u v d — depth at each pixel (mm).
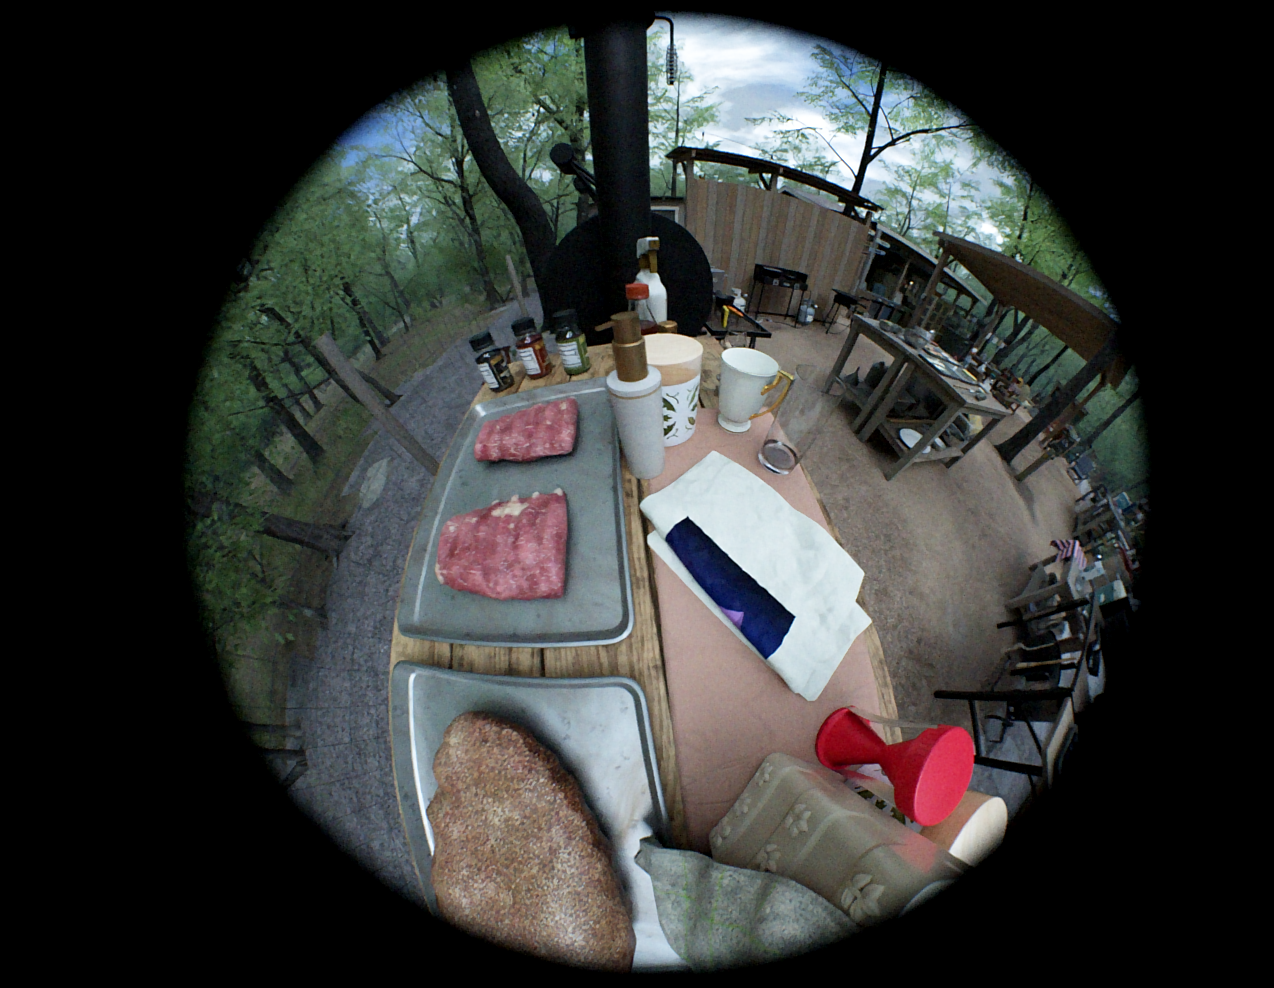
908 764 59
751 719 174
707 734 168
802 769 116
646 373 214
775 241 2329
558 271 563
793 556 258
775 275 2477
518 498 290
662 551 273
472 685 179
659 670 206
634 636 225
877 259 4891
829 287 2903
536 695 183
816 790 82
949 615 866
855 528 1242
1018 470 1611
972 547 1088
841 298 2630
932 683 678
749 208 1930
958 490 1395
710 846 87
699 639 222
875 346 3184
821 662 194
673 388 277
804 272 2723
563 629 224
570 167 388
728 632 225
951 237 1417
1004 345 4612
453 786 85
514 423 350
